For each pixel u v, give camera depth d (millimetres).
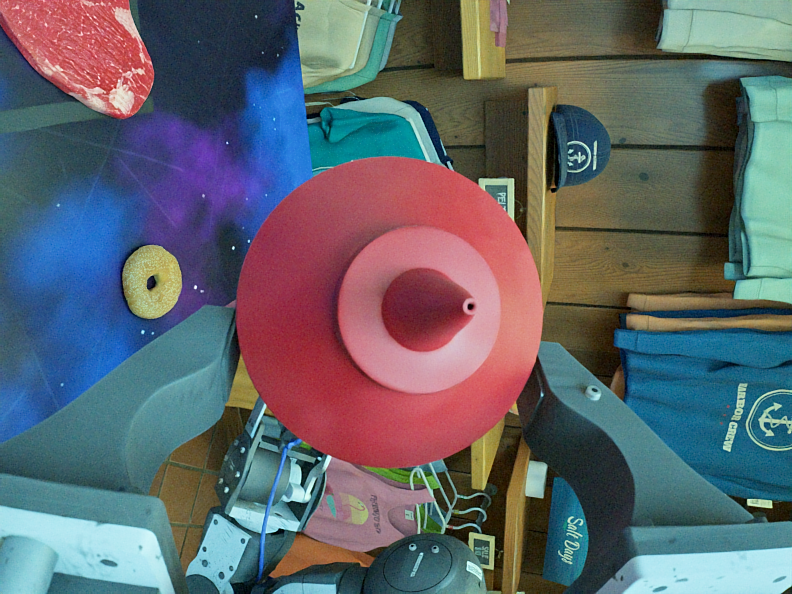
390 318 107
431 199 128
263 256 128
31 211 492
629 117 1185
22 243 486
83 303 561
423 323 94
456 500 1784
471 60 984
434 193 130
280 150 907
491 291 114
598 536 123
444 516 1740
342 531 1703
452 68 1264
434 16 1230
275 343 124
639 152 1205
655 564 87
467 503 1772
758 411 1099
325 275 118
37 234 501
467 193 136
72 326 549
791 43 835
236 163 798
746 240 1010
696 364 1115
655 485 113
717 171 1157
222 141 763
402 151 1173
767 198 945
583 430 130
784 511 1365
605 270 1335
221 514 509
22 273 488
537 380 141
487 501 1629
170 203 677
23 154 477
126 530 78
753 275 1008
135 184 618
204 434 1933
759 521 100
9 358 480
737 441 1142
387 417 123
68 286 541
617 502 119
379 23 1191
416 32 1279
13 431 485
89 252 564
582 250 1338
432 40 1273
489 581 1771
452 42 1240
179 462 1811
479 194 139
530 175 1026
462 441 136
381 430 126
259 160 853
